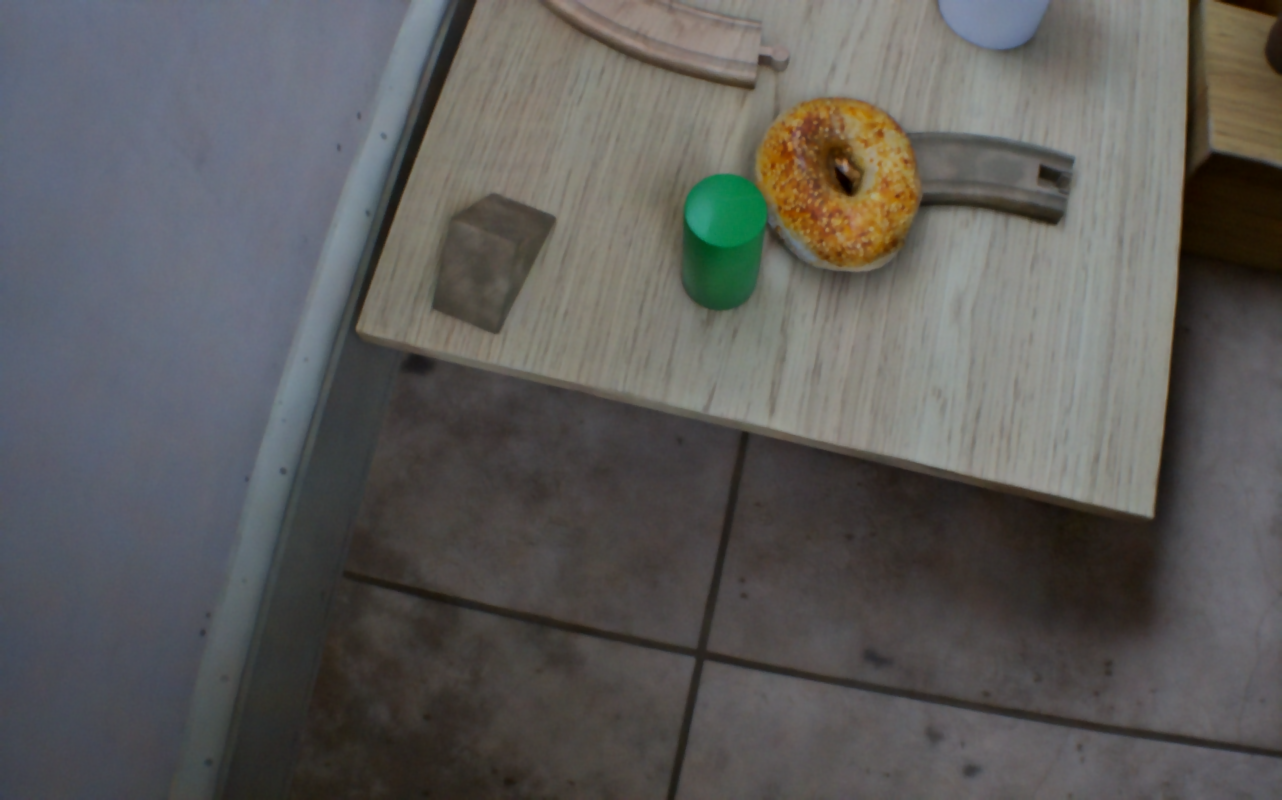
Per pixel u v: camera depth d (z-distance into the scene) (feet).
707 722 2.204
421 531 2.325
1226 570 2.260
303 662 2.147
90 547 1.375
